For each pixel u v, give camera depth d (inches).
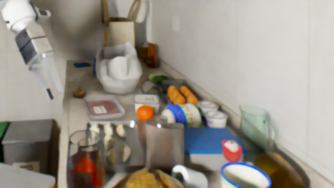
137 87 54.58
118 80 48.94
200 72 49.29
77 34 77.32
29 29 30.62
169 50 64.80
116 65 48.86
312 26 26.41
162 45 69.77
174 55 61.67
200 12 49.23
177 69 59.95
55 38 76.65
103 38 74.96
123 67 49.03
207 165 29.81
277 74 30.90
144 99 43.93
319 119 25.70
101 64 50.16
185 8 55.68
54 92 76.92
